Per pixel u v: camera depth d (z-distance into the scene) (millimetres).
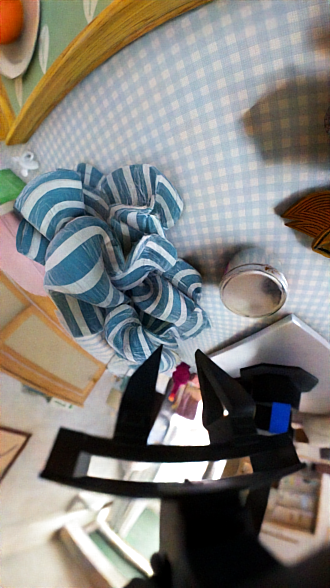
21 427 701
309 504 728
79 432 58
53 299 156
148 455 58
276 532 664
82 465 53
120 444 59
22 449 658
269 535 664
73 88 90
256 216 144
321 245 117
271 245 157
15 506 487
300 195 109
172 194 153
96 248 144
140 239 144
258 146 96
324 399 362
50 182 123
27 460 677
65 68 59
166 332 240
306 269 155
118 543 875
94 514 1085
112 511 1188
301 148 82
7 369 573
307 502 764
